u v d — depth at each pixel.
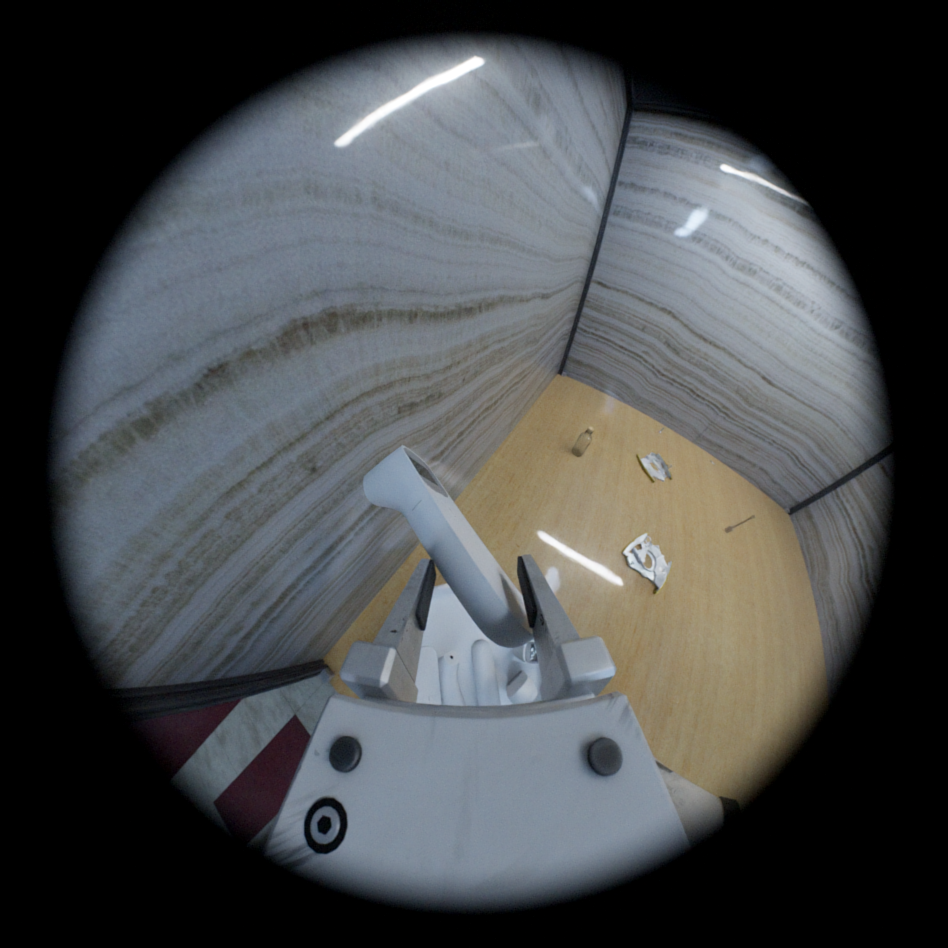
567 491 0.516
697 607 0.319
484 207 0.133
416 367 0.192
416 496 0.110
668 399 0.660
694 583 0.353
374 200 0.075
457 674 0.273
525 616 0.083
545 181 0.160
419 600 0.075
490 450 0.545
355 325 0.119
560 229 0.259
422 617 0.071
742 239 0.208
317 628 0.230
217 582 0.095
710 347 0.449
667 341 0.541
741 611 0.288
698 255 0.315
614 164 0.266
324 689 0.723
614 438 0.651
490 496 0.502
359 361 0.138
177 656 0.065
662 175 0.227
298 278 0.074
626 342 0.643
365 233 0.086
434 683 0.232
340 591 0.248
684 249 0.330
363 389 0.154
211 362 0.060
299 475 0.136
